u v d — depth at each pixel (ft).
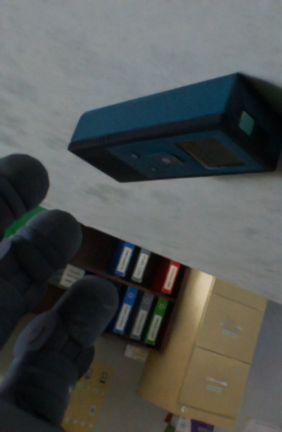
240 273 1.578
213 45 0.559
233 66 0.585
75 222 0.533
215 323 9.157
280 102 0.625
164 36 0.570
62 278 9.358
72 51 0.658
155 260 11.080
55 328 0.503
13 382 0.470
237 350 9.262
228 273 1.630
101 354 10.330
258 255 1.318
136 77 0.671
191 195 1.039
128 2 0.534
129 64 0.646
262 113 0.615
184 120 0.613
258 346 11.929
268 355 12.007
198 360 8.902
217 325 9.168
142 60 0.629
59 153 1.039
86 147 0.753
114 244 10.738
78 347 0.521
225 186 0.938
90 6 0.559
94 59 0.660
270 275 1.485
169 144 0.655
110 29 0.588
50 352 0.494
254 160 0.624
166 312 10.387
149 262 11.013
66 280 9.418
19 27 0.642
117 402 10.317
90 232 10.557
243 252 1.335
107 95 0.742
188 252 1.521
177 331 9.810
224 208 1.054
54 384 0.476
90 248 10.504
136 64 0.641
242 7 0.491
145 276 10.923
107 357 10.373
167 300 10.141
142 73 0.657
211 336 9.082
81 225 10.498
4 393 0.464
